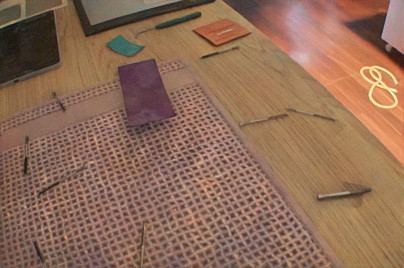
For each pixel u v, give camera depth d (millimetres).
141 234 337
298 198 363
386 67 2033
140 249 325
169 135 430
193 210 355
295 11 2545
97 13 664
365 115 1729
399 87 1891
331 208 351
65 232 337
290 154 406
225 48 564
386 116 1720
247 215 349
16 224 341
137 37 601
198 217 349
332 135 424
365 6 2663
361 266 301
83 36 618
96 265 312
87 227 342
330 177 379
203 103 468
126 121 449
